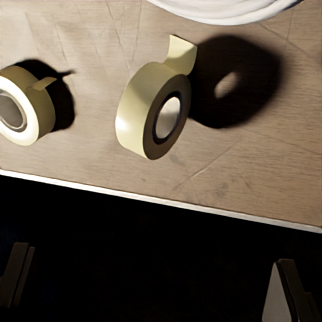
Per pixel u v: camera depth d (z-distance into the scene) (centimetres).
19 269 19.8
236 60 35.6
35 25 41.5
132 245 202.1
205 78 37.5
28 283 20.1
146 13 36.6
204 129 40.0
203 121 39.7
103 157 46.5
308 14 31.9
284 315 21.0
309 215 40.2
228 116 38.4
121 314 232.6
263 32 33.7
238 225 172.3
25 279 19.6
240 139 39.1
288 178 39.2
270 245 171.1
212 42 35.7
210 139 40.3
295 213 40.7
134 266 209.0
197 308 206.5
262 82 35.7
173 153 42.7
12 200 204.5
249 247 175.7
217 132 39.7
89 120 44.7
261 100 36.5
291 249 168.1
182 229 185.0
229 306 197.3
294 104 35.6
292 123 36.5
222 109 38.3
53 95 44.9
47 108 45.0
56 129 47.1
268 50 34.3
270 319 23.0
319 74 33.7
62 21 40.2
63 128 46.7
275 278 22.5
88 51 40.7
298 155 37.7
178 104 37.9
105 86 41.9
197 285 198.6
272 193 40.6
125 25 37.9
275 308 22.3
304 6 31.7
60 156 48.9
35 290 21.6
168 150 39.5
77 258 223.2
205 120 39.5
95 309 239.7
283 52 33.9
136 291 217.9
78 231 212.2
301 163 38.0
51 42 41.8
